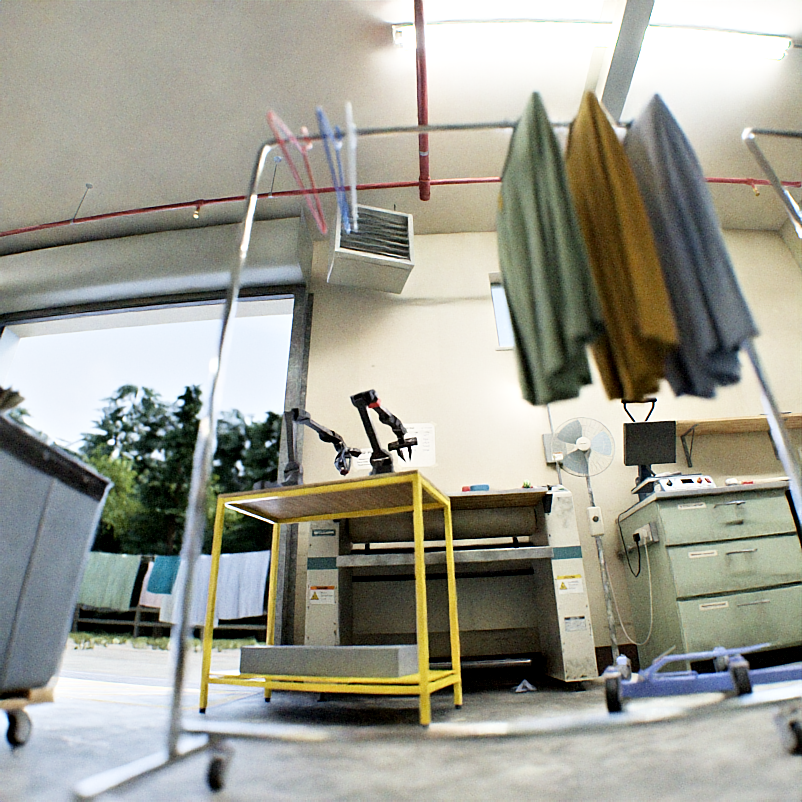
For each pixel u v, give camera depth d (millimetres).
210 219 3758
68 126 2886
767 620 2023
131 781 561
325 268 3900
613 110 2661
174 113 2904
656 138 1033
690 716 668
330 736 693
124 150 3113
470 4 2390
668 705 1465
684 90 2798
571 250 893
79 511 1193
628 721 674
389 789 850
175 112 2898
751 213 3729
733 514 2260
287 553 2854
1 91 2585
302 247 3604
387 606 2672
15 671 929
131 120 2912
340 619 2292
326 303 3738
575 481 3006
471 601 2658
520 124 1144
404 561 2258
